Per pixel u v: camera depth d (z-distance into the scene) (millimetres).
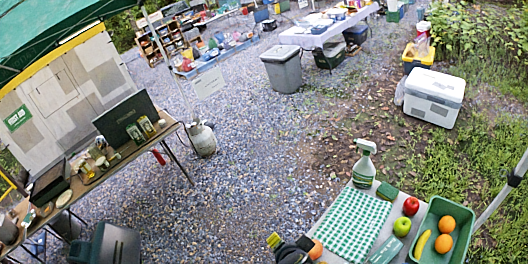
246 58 5015
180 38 8082
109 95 4030
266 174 2097
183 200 2148
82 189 1558
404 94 2030
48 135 3425
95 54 3642
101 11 1959
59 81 3344
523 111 1166
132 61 10885
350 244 698
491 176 1032
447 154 1441
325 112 2536
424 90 1681
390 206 737
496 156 1094
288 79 2991
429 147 1584
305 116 2610
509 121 1195
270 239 366
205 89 2915
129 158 1718
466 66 2105
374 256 572
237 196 1990
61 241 2037
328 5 7705
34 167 3348
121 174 2854
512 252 520
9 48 1393
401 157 1655
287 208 1722
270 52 3047
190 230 1819
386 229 684
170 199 2200
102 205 2421
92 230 2100
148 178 2594
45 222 1326
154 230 1912
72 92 3546
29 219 1366
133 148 1831
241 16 11069
